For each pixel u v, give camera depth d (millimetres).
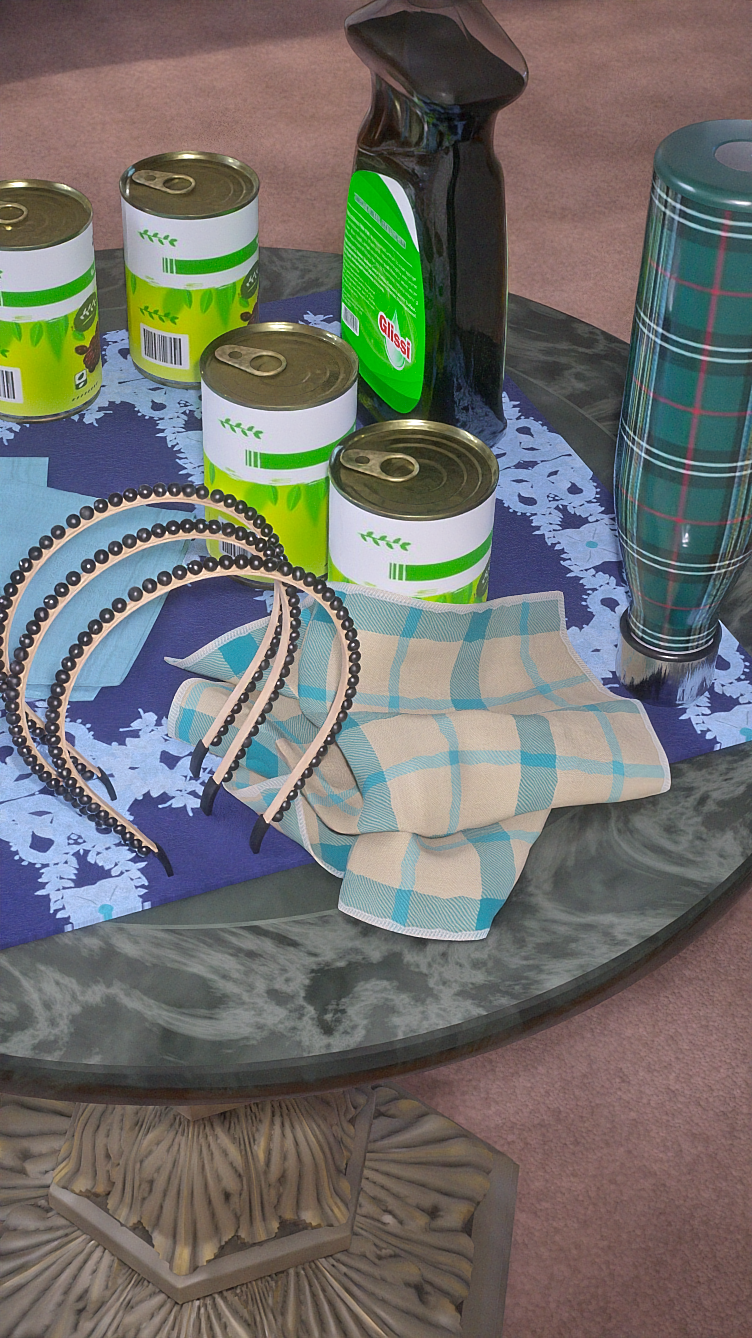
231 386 936
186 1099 776
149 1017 787
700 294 778
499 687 933
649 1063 1618
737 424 812
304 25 3163
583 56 3107
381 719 859
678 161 769
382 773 835
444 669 913
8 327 1053
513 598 937
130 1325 1296
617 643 966
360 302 1065
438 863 826
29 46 3071
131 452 1076
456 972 809
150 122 2885
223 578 995
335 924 827
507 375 1146
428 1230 1384
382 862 827
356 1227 1356
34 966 805
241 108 2930
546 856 861
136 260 1084
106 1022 784
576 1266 1473
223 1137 1217
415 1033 785
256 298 1117
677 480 833
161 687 931
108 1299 1312
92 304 1075
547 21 3205
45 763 799
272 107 2935
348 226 1052
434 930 819
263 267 1238
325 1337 1304
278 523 960
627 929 830
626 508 863
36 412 1087
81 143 2828
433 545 867
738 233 757
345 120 2910
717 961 1703
